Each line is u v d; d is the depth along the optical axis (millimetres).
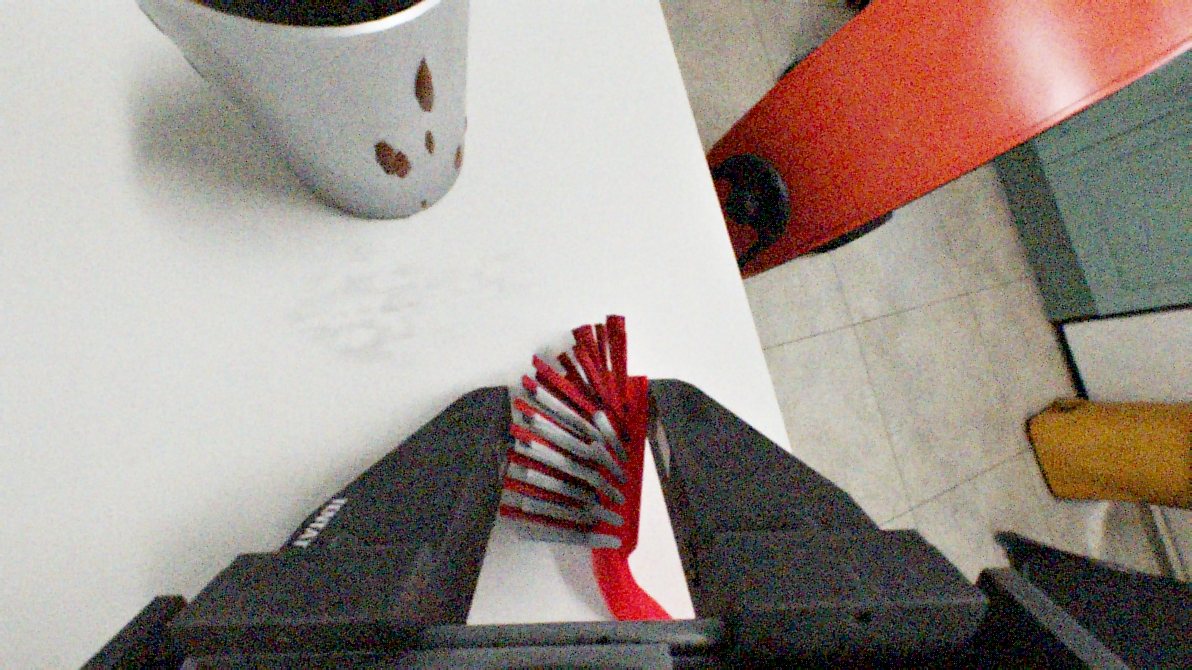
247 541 123
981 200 1496
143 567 115
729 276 192
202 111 138
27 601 107
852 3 1446
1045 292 1479
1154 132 1154
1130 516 1446
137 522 116
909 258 1327
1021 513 1284
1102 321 1364
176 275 129
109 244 125
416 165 123
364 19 136
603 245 175
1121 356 1340
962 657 63
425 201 146
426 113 105
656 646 55
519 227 165
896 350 1240
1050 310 1477
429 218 155
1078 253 1342
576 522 129
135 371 122
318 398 134
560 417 138
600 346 147
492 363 153
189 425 123
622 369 121
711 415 108
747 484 83
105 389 119
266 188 140
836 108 488
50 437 114
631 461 126
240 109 97
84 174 126
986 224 1480
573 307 166
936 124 444
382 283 146
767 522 73
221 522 122
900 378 1226
